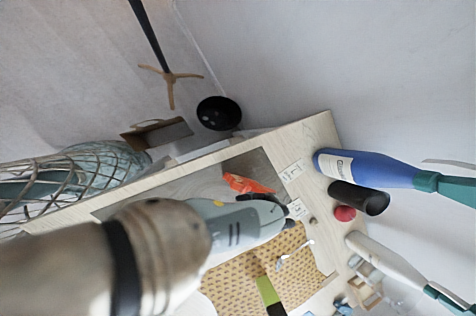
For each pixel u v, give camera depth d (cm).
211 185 29.3
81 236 5.1
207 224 8.6
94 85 77.4
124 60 78.7
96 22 72.2
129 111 84.7
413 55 19.9
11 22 64.3
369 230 52.7
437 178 18.9
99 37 73.7
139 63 78.9
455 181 17.4
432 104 21.2
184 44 85.1
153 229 5.9
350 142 36.8
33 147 75.9
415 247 39.8
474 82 17.3
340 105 33.0
